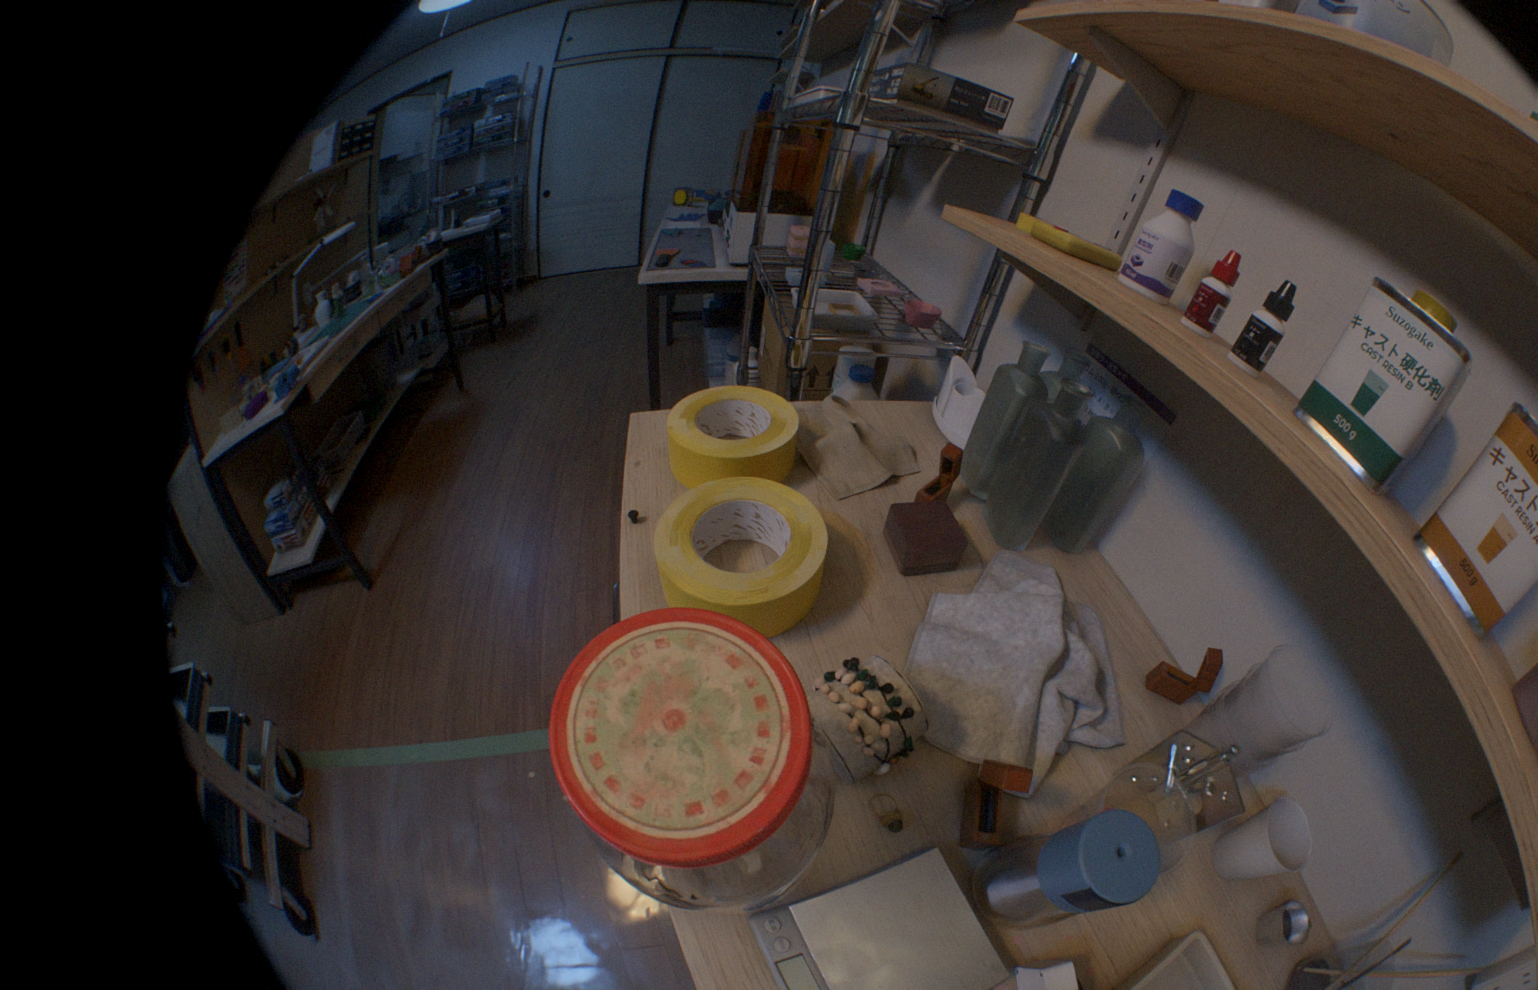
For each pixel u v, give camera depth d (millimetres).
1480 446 172
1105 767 357
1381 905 229
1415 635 240
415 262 744
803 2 836
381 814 458
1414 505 233
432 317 1733
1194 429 409
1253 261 304
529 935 514
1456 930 142
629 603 330
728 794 117
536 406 1467
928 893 245
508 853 605
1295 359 301
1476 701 112
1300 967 238
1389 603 260
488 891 525
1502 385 142
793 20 1615
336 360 446
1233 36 125
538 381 1572
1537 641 136
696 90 1828
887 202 877
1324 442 211
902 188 811
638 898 677
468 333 1694
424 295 1120
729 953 200
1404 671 248
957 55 546
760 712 136
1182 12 127
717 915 214
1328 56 82
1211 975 227
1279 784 355
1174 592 461
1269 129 227
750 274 888
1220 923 276
